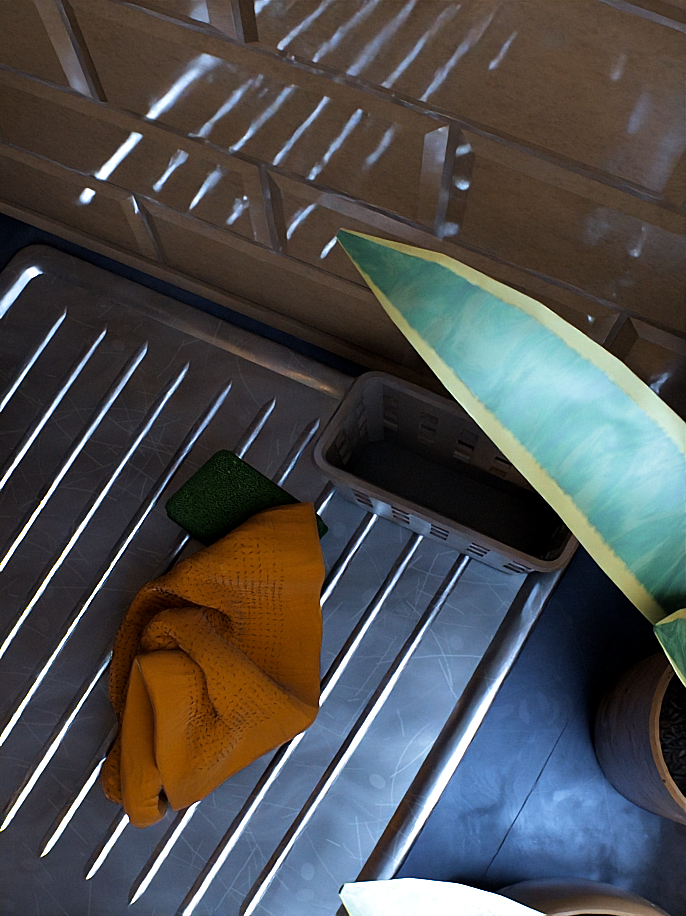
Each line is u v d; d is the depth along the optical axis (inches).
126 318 31.41
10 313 31.53
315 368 30.54
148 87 21.06
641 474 15.02
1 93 24.40
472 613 28.55
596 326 22.17
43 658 28.25
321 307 28.26
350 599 28.71
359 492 26.74
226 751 26.40
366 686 27.98
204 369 30.86
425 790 26.86
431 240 22.09
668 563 16.11
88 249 32.04
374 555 29.08
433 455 29.25
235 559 26.78
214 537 27.80
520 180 18.27
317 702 27.36
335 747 27.49
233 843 26.71
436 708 27.77
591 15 13.77
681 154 15.58
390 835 26.59
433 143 18.55
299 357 30.65
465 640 28.32
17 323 31.42
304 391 30.61
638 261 18.95
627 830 26.59
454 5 14.73
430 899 13.43
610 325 22.03
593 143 16.33
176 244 28.67
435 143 18.55
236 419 30.37
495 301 13.72
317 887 26.38
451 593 28.73
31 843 26.78
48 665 28.19
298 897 26.31
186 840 26.79
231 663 25.87
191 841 26.78
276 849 26.67
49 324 31.32
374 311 26.88
